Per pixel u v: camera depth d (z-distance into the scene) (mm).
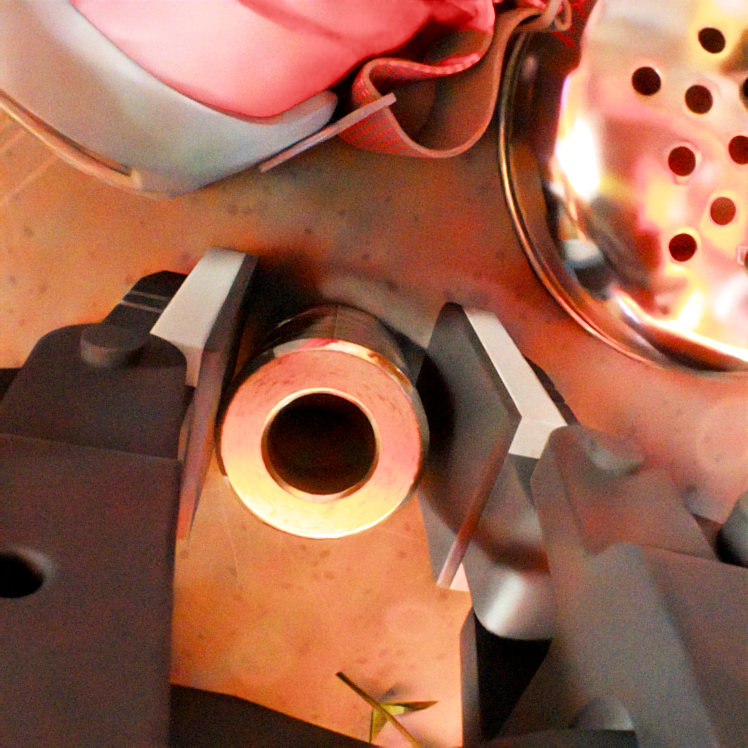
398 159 99
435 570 73
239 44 57
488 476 66
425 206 100
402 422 73
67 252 100
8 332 102
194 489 64
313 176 99
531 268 103
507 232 102
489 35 71
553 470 54
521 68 87
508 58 96
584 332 106
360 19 64
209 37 55
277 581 114
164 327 60
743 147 99
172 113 56
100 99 51
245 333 104
